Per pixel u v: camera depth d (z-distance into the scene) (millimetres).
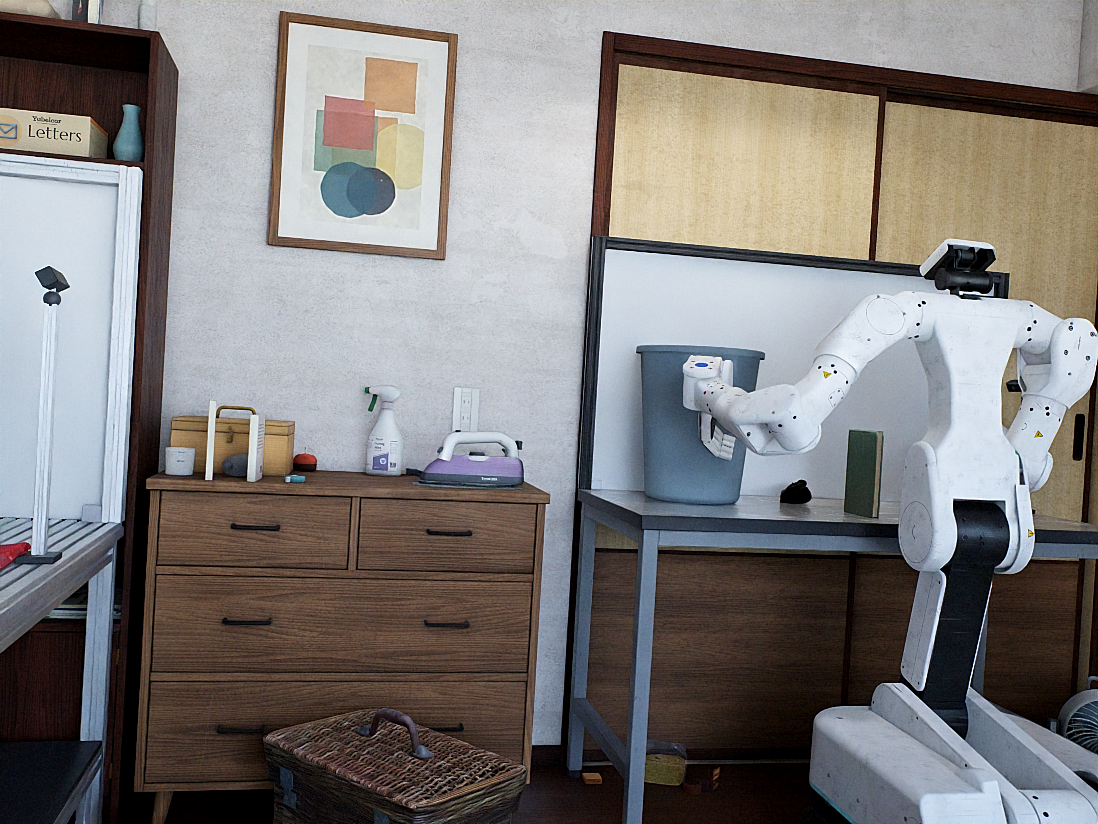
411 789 1880
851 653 3131
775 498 2902
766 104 2992
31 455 2251
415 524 2395
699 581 2990
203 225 2682
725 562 3004
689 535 2306
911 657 2231
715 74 2957
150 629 2285
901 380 3048
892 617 3155
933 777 1893
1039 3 3148
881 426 3038
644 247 2844
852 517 2489
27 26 2327
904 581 3160
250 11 2692
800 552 3051
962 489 2110
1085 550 2515
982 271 2238
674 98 2936
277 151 2690
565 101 2864
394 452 2676
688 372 2279
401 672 2402
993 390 2143
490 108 2823
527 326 2860
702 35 2938
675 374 2573
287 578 2341
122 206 2238
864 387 3024
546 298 2869
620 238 2829
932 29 3080
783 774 2952
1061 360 2166
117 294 2241
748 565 3019
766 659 3038
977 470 2120
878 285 3024
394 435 2680
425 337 2805
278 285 2724
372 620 2381
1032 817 1797
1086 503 3278
